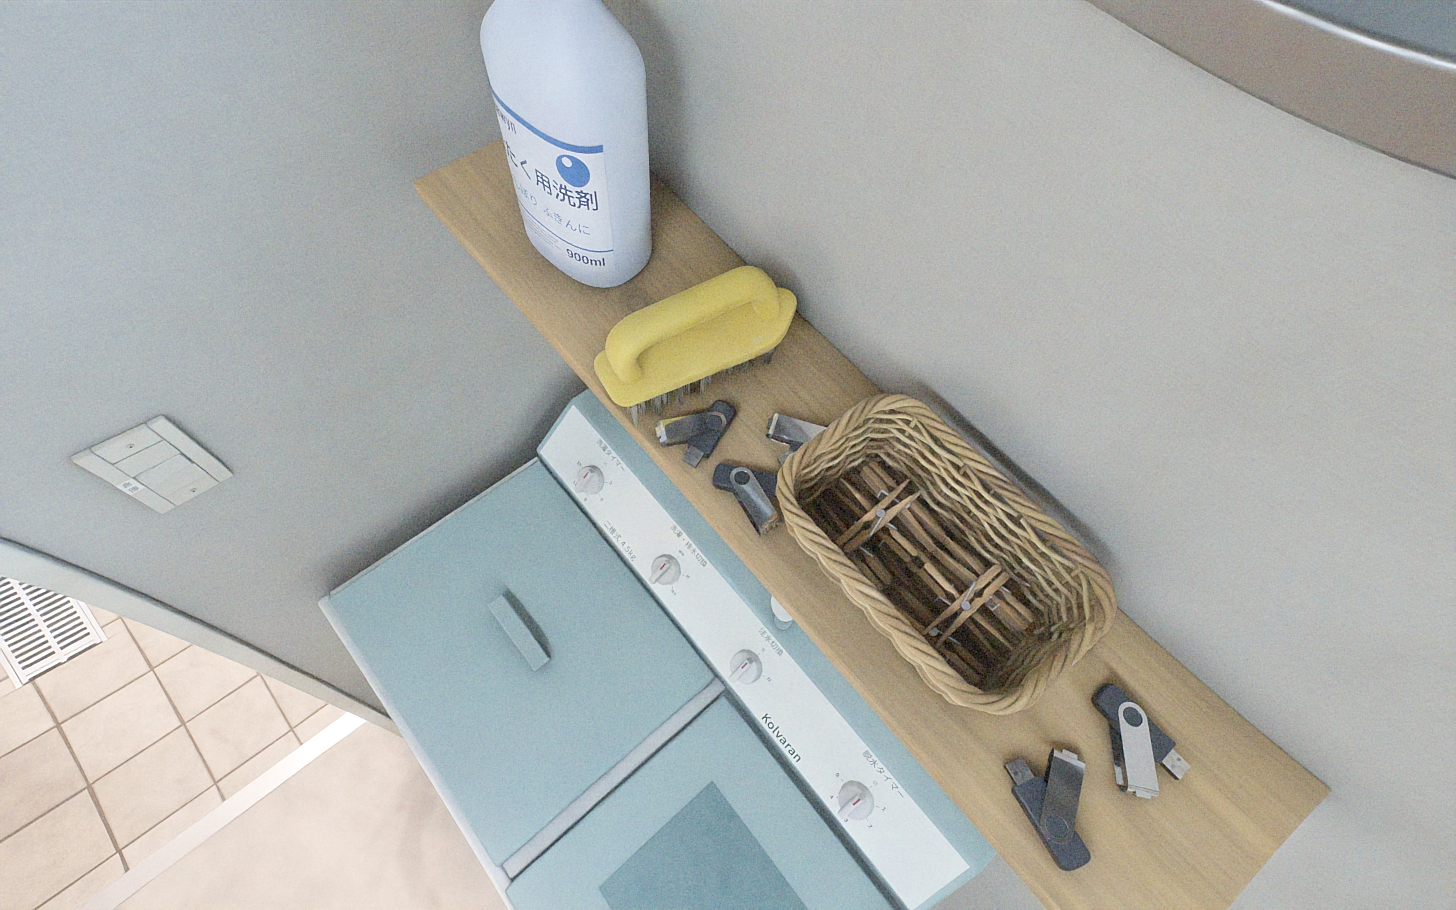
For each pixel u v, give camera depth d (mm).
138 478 785
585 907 926
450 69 694
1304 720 484
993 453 553
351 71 643
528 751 1001
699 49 557
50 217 597
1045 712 512
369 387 910
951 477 542
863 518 536
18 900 1717
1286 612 443
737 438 591
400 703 1021
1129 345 415
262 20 584
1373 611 408
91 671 1886
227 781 1789
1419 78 283
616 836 957
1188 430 419
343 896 1700
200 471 831
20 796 1786
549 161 542
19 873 1734
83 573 844
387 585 1088
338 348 837
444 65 688
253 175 652
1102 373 439
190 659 1898
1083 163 378
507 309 968
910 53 419
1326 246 327
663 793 979
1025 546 517
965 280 478
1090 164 376
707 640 1045
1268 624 457
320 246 735
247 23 580
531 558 1111
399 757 1813
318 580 1132
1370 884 536
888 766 934
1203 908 472
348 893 1702
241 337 753
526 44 489
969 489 530
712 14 526
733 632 1025
